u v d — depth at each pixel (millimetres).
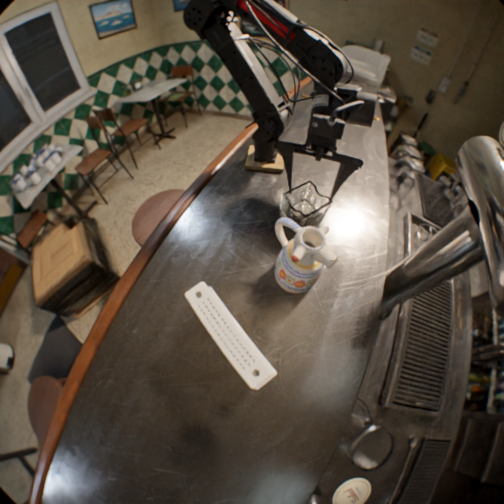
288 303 309
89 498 111
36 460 504
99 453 168
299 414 228
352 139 554
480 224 146
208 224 379
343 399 235
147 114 2311
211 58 1856
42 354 1012
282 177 445
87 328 1190
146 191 1863
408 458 245
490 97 791
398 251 527
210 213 392
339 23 1082
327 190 429
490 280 118
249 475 180
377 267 339
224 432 214
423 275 264
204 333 285
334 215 395
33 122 976
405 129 1672
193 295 205
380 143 560
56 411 184
